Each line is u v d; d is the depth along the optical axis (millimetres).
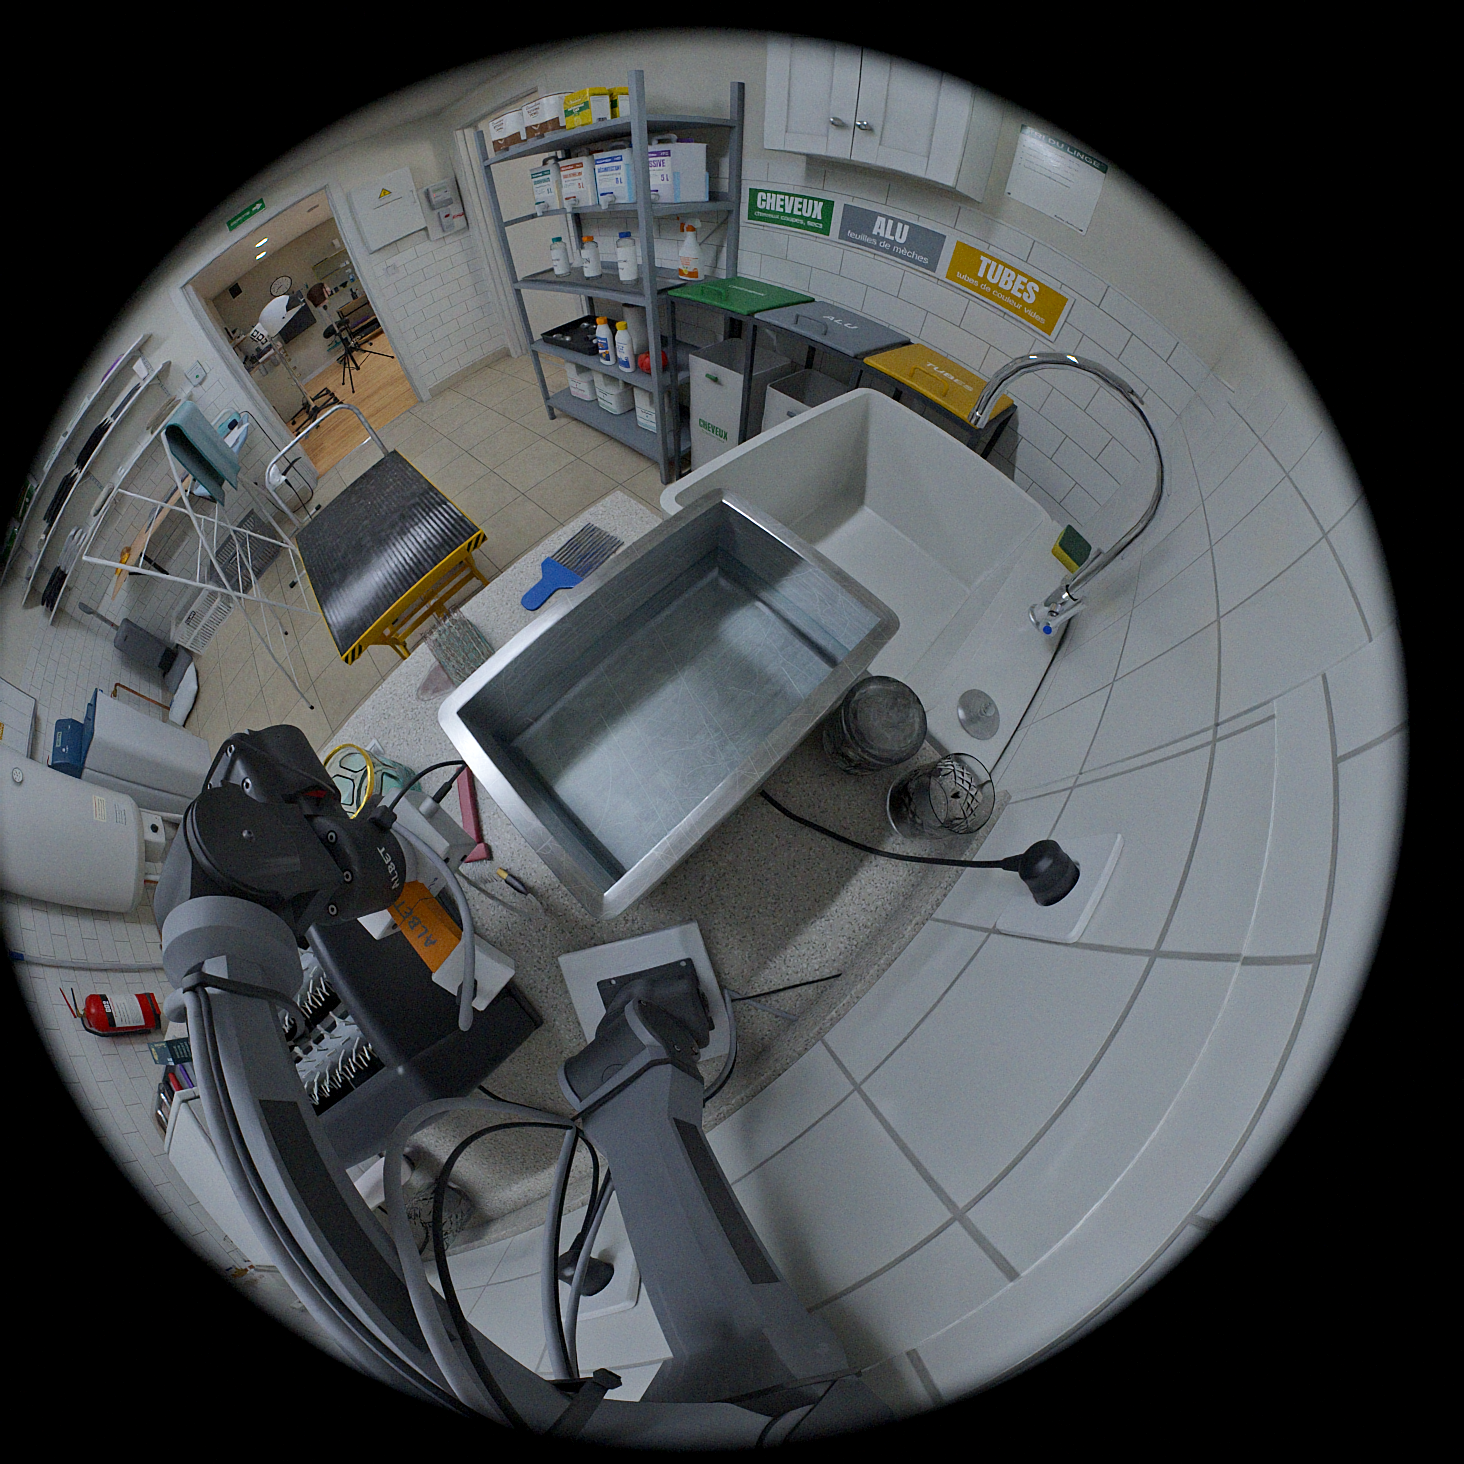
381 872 180
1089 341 402
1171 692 202
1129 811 192
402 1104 169
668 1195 121
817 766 441
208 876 76
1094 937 156
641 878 222
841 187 426
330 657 1509
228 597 1622
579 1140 329
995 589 574
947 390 645
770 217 630
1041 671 493
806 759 443
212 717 1452
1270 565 93
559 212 731
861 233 548
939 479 726
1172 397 317
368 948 235
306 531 928
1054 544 561
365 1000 195
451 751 450
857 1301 60
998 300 494
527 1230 245
